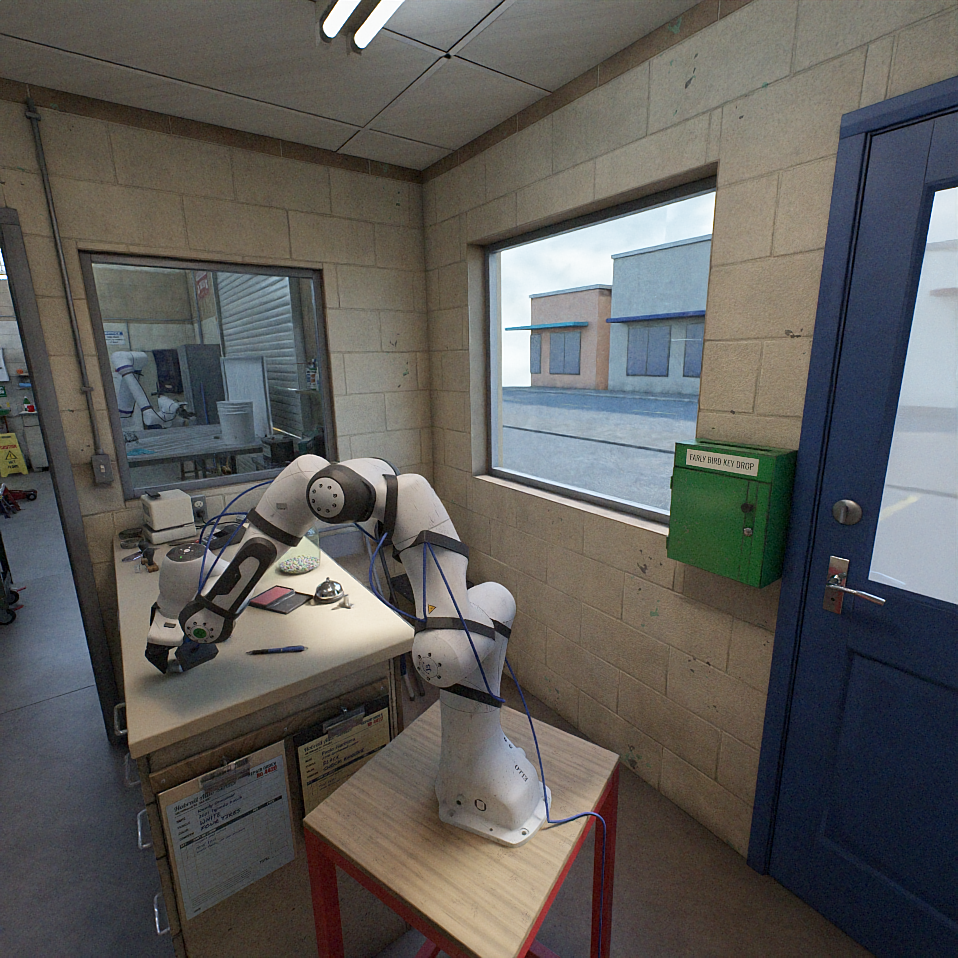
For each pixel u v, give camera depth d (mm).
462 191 2309
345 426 2548
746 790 1606
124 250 1921
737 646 1557
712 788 1707
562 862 837
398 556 925
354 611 1398
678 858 1653
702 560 1467
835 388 1254
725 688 1611
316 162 2258
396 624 1325
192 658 1044
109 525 2045
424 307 2688
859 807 1353
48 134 1749
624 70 1575
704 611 1630
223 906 1117
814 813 1447
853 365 1212
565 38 1505
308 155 2234
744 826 1632
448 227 2437
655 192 1652
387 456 2715
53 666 2771
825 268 1215
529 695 2452
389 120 2000
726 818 1681
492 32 1471
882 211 1127
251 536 939
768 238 1317
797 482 1335
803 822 1476
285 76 1678
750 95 1303
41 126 1736
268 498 948
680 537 1515
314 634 1286
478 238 2267
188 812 1005
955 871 1205
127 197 1900
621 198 1708
